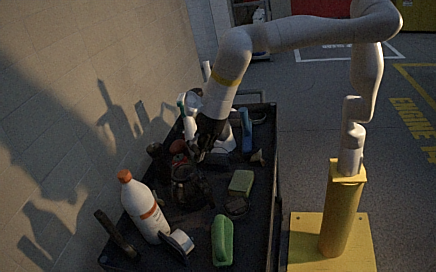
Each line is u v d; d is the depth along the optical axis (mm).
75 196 803
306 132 2259
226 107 589
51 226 689
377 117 2222
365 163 1795
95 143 919
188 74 1857
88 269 817
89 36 880
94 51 912
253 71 3668
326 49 3962
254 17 3616
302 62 3644
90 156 890
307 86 2985
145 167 1261
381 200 1495
